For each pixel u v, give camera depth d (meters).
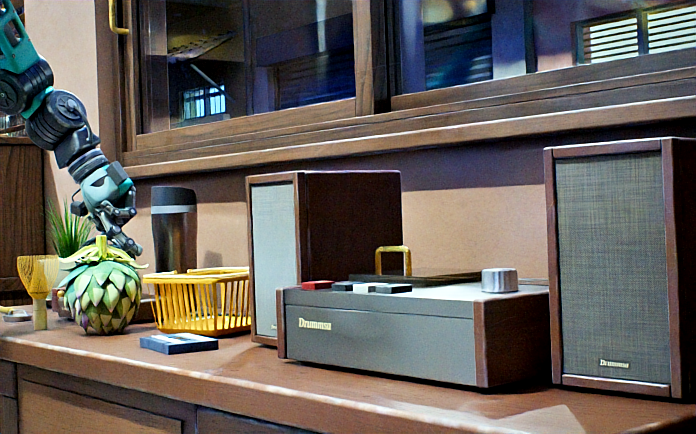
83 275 1.385
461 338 0.865
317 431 0.874
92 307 1.378
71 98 1.546
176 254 1.673
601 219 0.822
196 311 1.703
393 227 1.202
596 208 0.826
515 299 0.867
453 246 1.329
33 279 1.503
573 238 0.842
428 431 0.766
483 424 0.729
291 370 1.016
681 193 0.782
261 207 1.199
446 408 0.792
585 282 0.835
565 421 0.728
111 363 1.170
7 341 1.415
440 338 0.885
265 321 1.198
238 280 1.314
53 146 1.550
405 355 0.920
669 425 0.721
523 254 1.238
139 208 1.989
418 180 1.377
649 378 0.794
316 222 1.139
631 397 0.809
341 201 1.160
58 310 1.648
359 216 1.174
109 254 1.414
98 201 1.513
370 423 0.818
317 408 0.871
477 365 0.847
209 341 1.195
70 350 1.259
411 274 1.043
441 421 0.756
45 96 1.539
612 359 0.818
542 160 1.211
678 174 0.778
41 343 1.334
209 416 1.035
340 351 0.992
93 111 2.135
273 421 0.925
